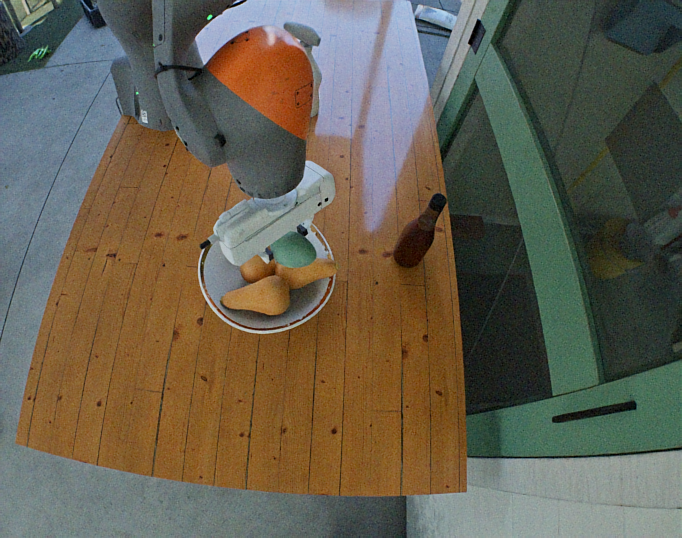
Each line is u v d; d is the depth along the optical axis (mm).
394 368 695
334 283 682
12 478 1117
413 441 640
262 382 661
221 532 1169
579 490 426
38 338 640
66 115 1922
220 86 347
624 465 356
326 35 1129
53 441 564
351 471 610
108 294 697
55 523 1079
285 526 1204
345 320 726
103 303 688
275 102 361
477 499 783
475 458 756
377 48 1122
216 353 674
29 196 1664
